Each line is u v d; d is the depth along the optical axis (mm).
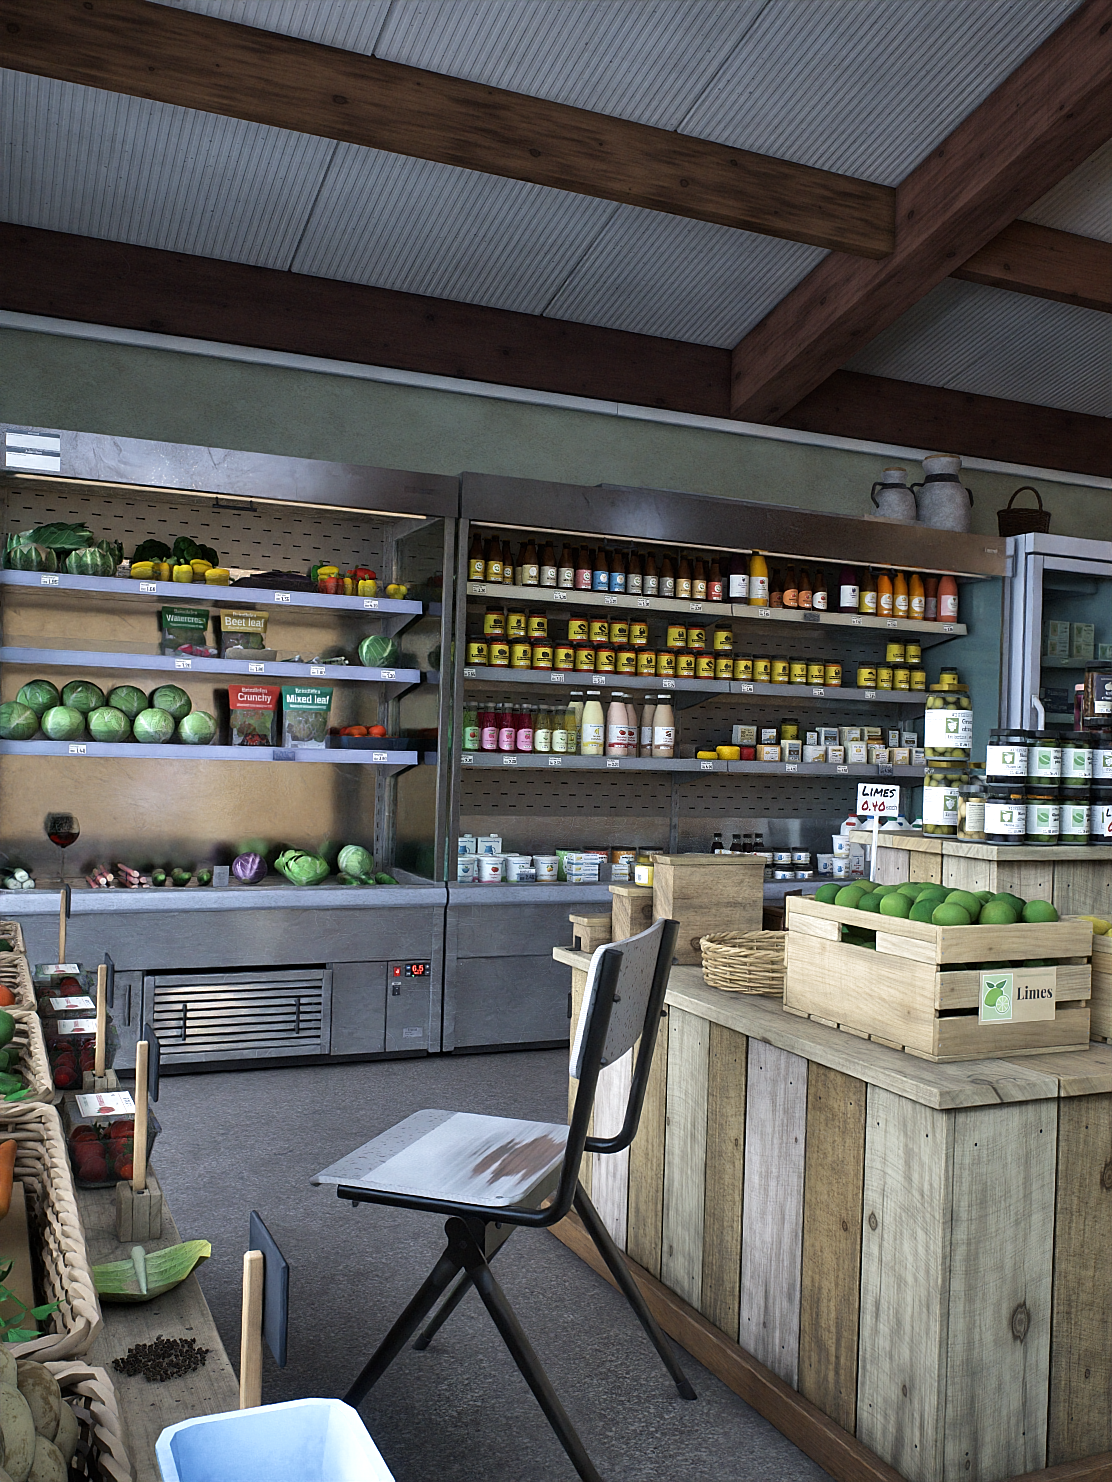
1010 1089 1793
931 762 2537
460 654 4444
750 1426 2062
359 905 4288
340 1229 2852
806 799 5778
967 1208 1792
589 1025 1802
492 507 4469
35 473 3885
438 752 4422
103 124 4129
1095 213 4969
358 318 5071
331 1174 1918
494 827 5177
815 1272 2033
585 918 2844
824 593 5325
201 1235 2791
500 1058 4480
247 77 3786
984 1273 1805
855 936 2181
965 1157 1790
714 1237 2308
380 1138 2107
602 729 4933
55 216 4545
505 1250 2762
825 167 4596
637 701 5432
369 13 3775
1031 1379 1842
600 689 5362
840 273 5033
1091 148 4165
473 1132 2149
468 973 4473
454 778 4439
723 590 5262
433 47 3921
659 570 5470
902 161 4593
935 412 6219
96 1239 1126
